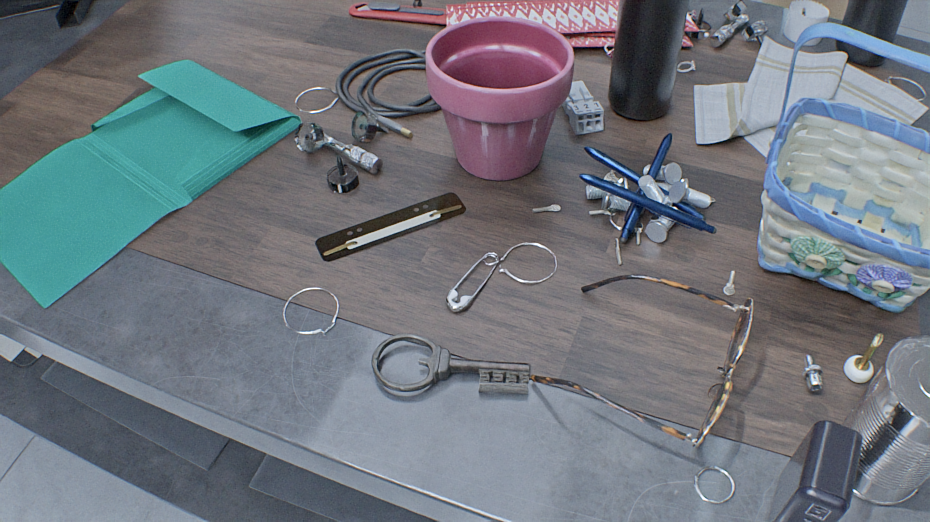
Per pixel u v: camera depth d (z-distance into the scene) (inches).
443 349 23.12
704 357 23.27
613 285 25.45
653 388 22.54
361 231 27.45
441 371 22.59
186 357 23.77
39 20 41.04
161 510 51.22
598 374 22.95
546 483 20.55
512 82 30.13
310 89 33.96
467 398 22.55
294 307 25.17
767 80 33.40
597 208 28.12
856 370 22.18
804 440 18.37
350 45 36.80
